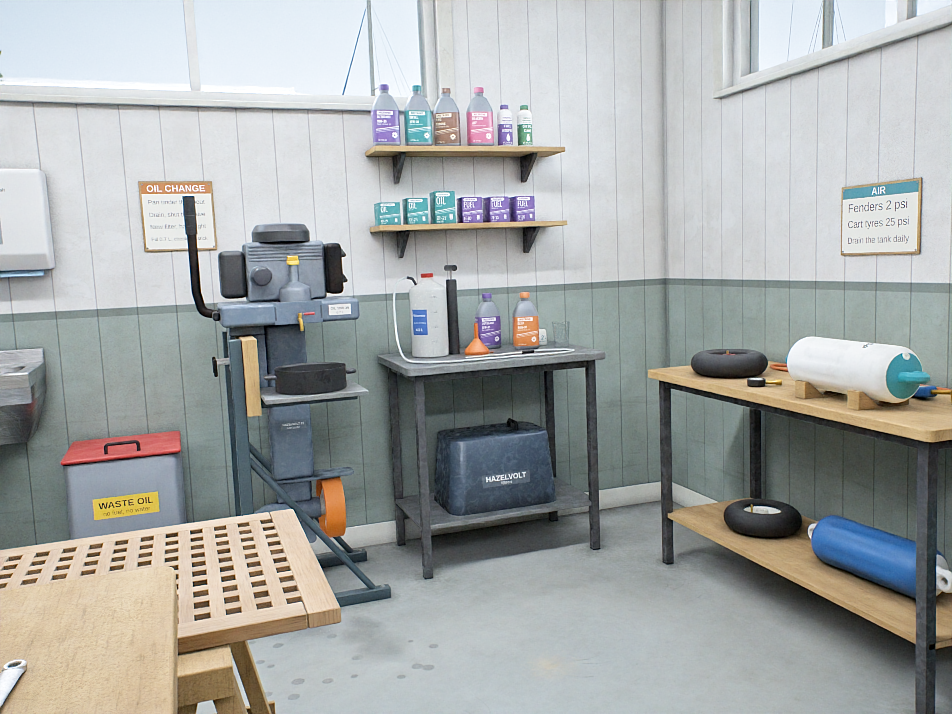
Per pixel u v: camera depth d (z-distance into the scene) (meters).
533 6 3.542
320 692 2.341
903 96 2.573
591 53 3.651
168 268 3.154
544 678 2.364
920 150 2.529
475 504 3.227
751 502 2.994
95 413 3.117
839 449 2.931
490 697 2.275
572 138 3.659
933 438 1.970
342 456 3.447
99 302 3.086
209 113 3.152
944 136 2.450
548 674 2.385
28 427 2.815
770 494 3.297
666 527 3.152
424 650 2.560
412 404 3.527
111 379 3.125
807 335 3.034
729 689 2.271
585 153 3.687
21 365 2.933
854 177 2.774
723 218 3.440
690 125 3.608
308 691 2.349
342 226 3.358
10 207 2.848
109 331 3.107
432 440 3.572
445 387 3.570
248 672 1.578
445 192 3.314
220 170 3.184
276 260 2.901
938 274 2.502
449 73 3.436
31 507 3.076
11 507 3.055
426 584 3.072
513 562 3.254
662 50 3.766
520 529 3.639
